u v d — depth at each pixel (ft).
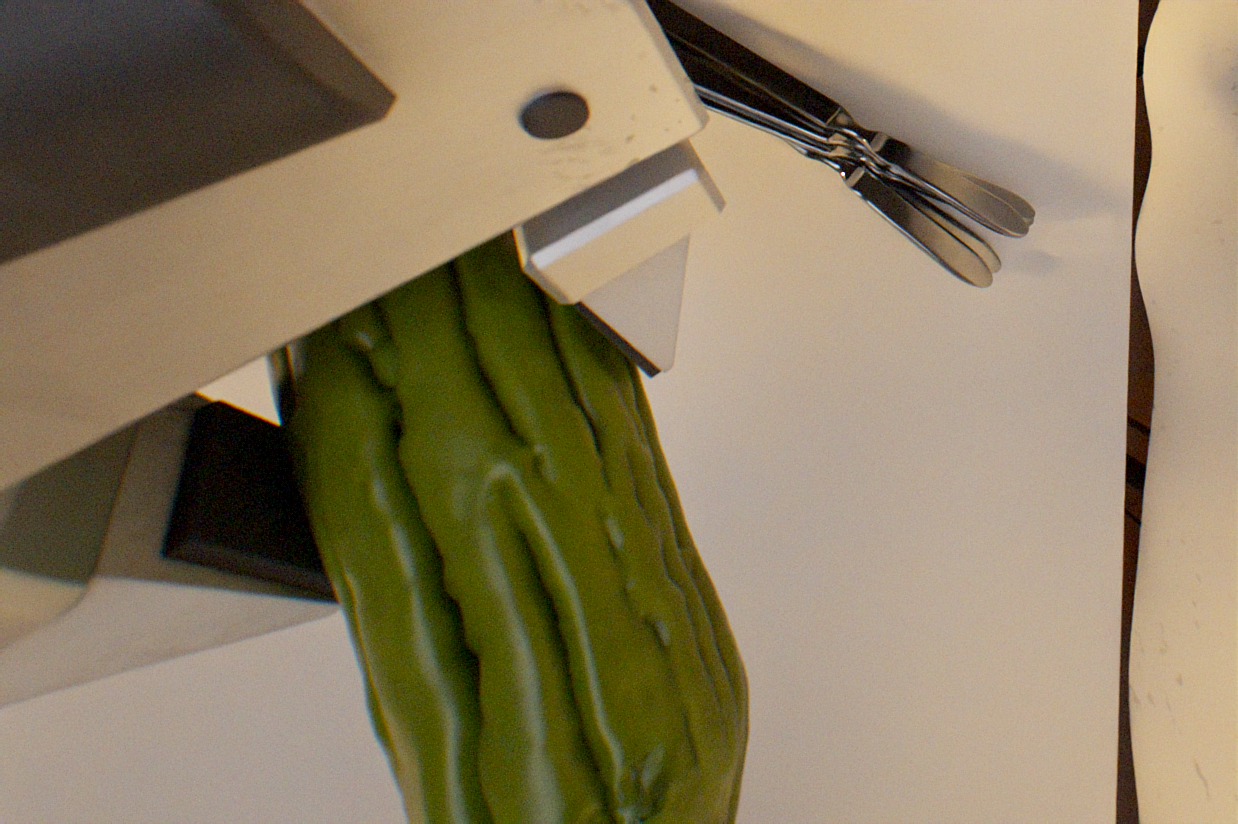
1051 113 1.329
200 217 0.164
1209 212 1.151
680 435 0.856
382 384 0.259
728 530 0.847
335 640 0.663
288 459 0.259
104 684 0.591
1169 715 0.935
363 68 0.174
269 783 0.616
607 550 0.255
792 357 0.951
